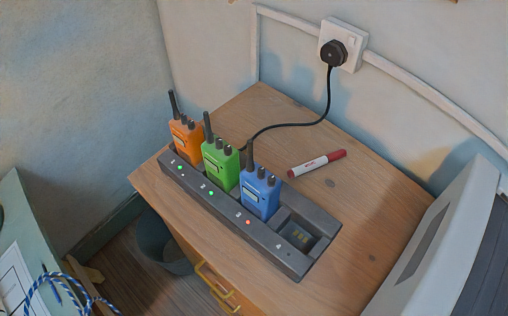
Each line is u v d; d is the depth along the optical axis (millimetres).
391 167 589
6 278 536
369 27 435
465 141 436
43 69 653
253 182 415
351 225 522
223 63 824
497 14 240
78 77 780
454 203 336
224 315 1238
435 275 269
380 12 397
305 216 463
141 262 1356
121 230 1439
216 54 815
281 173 578
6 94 589
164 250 1386
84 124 919
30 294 516
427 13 334
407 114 507
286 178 572
